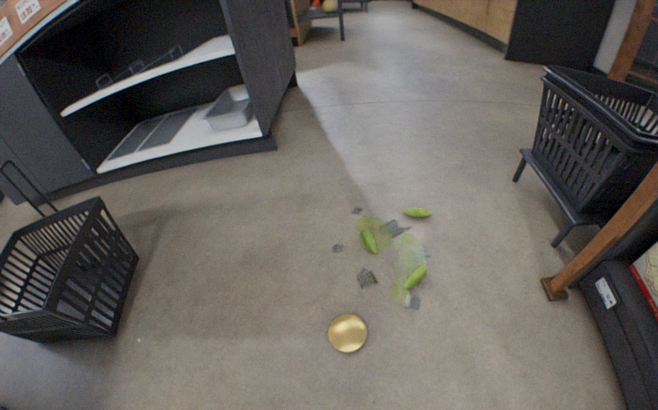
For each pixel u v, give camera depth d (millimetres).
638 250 437
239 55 611
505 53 1687
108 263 530
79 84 653
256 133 827
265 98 824
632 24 1129
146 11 663
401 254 645
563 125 524
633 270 426
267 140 913
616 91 537
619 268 440
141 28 711
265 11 779
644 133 320
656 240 410
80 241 435
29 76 423
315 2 3321
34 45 396
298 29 1939
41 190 784
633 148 343
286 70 1112
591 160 462
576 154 506
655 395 300
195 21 757
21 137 560
